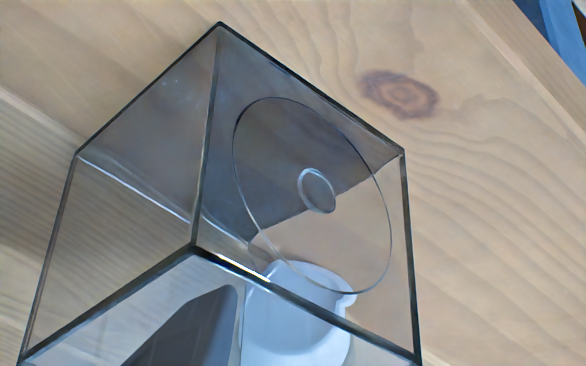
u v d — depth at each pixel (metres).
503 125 0.245
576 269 0.306
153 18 0.215
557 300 0.324
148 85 0.234
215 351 0.144
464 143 0.252
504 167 0.260
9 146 0.258
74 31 0.220
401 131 0.248
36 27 0.219
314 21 0.215
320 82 0.232
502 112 0.240
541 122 0.243
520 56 0.228
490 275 0.311
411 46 0.221
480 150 0.254
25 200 0.281
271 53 0.224
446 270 0.309
